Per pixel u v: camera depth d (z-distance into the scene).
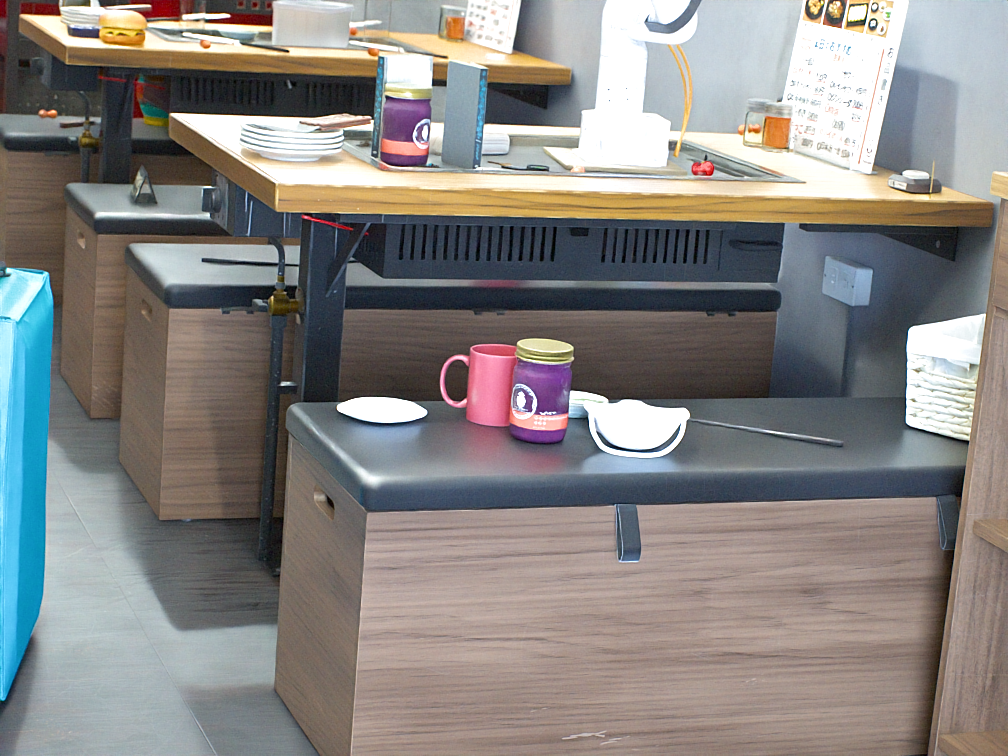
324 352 3.682
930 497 3.068
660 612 2.965
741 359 4.265
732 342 4.249
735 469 2.960
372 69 5.168
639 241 3.628
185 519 3.963
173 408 3.905
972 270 3.732
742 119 4.522
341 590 2.895
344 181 3.300
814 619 3.050
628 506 2.898
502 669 2.905
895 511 3.053
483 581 2.865
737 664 3.026
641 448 2.989
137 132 5.651
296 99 5.333
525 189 3.367
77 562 3.699
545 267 3.583
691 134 4.221
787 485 2.975
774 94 4.391
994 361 2.935
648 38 3.724
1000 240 2.900
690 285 4.219
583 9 5.294
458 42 5.774
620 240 3.616
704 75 4.684
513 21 5.523
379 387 4.027
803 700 3.076
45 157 5.507
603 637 2.945
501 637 2.893
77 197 4.674
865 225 3.687
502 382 3.049
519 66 5.289
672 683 2.998
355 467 2.831
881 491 3.028
